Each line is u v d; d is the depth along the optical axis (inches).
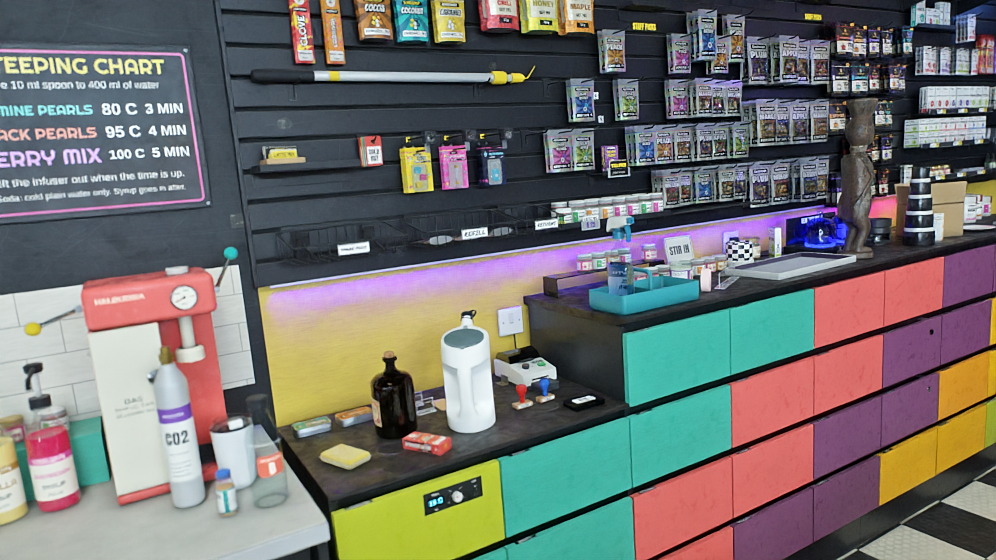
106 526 49.58
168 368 50.02
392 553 56.73
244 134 64.31
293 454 63.26
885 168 117.29
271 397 69.15
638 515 71.47
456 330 66.11
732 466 78.78
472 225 78.22
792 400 83.26
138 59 59.39
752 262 91.12
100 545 46.90
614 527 69.84
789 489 84.97
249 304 67.02
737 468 79.17
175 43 61.17
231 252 56.43
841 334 87.15
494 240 79.98
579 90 81.24
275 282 67.33
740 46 94.60
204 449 59.17
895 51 115.42
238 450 53.10
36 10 55.67
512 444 61.84
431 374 78.45
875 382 92.59
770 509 83.41
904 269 93.27
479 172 76.74
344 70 68.58
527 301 83.08
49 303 58.10
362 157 68.82
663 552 76.67
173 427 50.10
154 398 52.75
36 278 57.68
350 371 73.27
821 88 108.63
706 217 98.17
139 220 61.22
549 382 71.01
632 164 86.92
